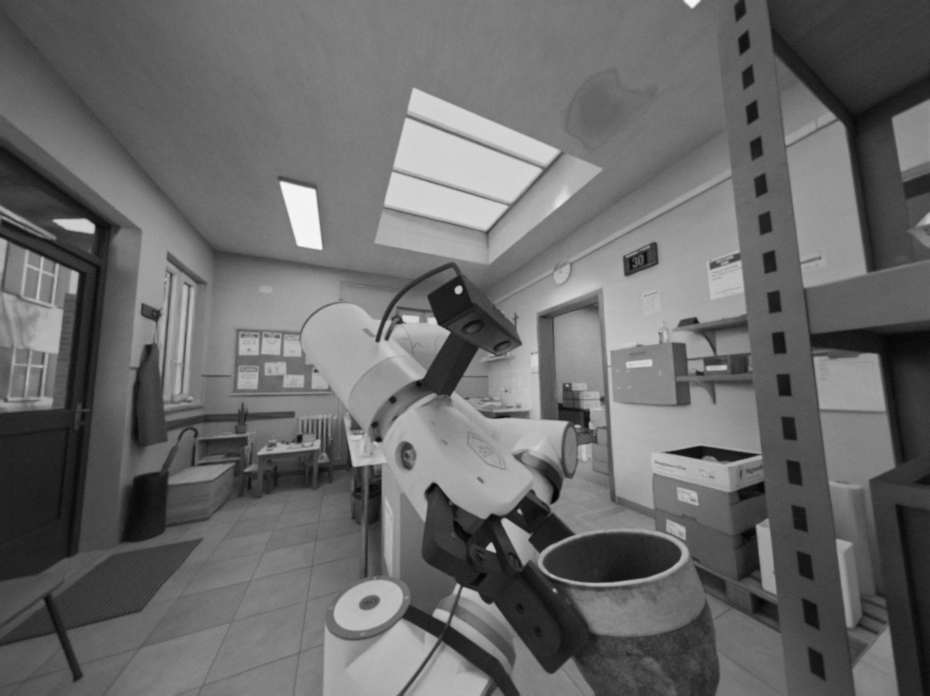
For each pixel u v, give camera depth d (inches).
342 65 62.85
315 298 161.46
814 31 14.24
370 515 93.90
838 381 60.55
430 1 52.66
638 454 100.86
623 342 107.15
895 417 17.15
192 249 122.33
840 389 60.27
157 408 93.12
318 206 108.37
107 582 66.94
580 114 75.02
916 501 7.81
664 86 68.29
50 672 45.71
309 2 52.55
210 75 64.44
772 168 10.21
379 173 94.50
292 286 157.24
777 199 10.07
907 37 14.55
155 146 82.83
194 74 64.19
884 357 17.31
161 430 93.44
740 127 11.06
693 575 5.74
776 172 10.11
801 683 9.31
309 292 160.46
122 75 64.17
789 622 9.58
